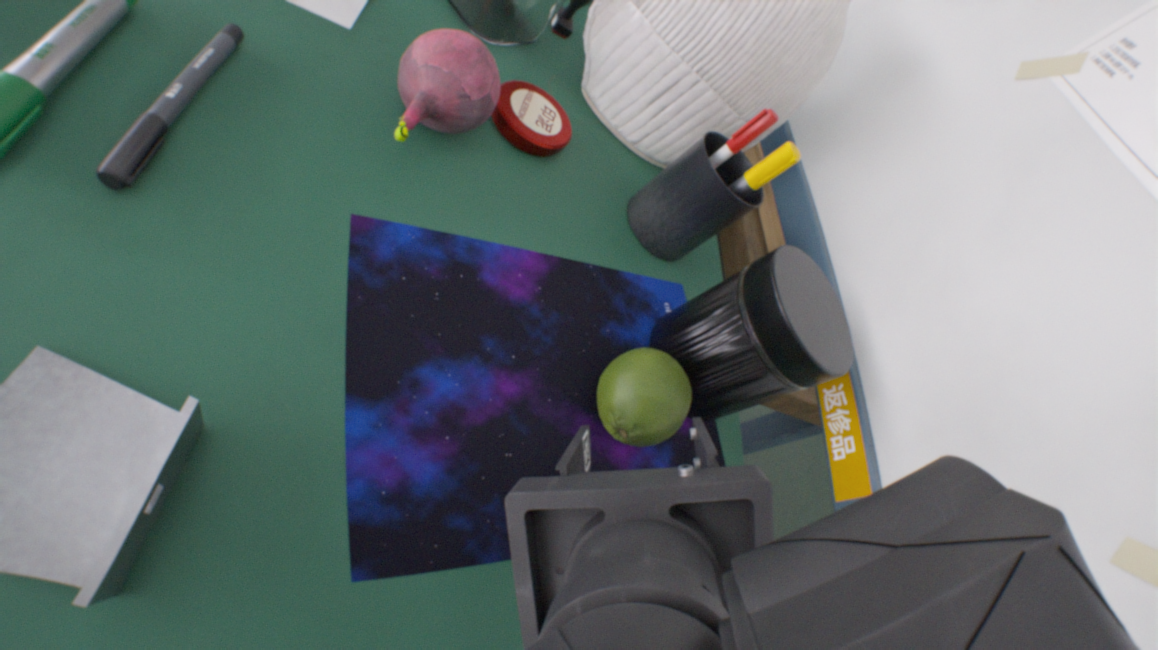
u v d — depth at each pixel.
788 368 0.313
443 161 0.352
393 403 0.265
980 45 0.366
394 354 0.276
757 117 0.368
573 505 0.182
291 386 0.237
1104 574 0.221
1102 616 0.060
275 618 0.192
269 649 0.186
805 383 0.322
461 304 0.315
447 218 0.335
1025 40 0.333
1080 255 0.272
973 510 0.079
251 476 0.210
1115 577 0.218
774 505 1.702
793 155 0.362
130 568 0.166
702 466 0.232
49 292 0.182
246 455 0.212
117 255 0.205
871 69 0.469
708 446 0.216
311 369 0.246
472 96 0.318
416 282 0.302
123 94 0.230
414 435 0.265
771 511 0.171
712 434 0.409
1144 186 0.252
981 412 0.305
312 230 0.274
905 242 0.394
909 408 0.353
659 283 0.445
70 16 0.214
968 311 0.333
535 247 0.373
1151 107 0.259
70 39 0.210
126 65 0.236
